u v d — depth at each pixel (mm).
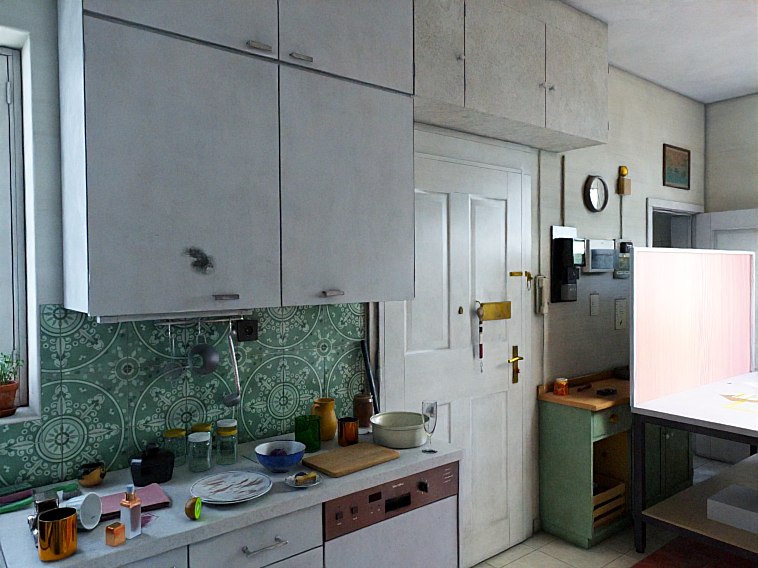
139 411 1965
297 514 1694
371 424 2206
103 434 1894
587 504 3165
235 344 2183
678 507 3179
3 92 1863
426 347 2785
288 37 1945
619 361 3992
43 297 1785
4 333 1870
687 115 4622
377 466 1925
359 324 2556
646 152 4205
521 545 3232
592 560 3064
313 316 2403
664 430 3641
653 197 4280
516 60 2719
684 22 3226
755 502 2988
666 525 3023
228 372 2166
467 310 2956
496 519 3129
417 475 1992
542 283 3336
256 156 1874
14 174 1883
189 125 1733
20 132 1889
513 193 3183
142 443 1972
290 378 2336
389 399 2628
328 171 2052
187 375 2068
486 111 2588
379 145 2199
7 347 1875
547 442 3359
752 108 4562
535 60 2812
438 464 2034
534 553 3141
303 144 1985
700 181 4789
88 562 1322
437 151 2830
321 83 2030
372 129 2177
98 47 1574
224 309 1809
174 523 1504
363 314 2569
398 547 1945
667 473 3671
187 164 1730
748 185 4591
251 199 1864
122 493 1669
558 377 3533
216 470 1901
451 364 2884
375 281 2192
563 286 3494
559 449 3297
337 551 1786
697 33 3378
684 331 3536
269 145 1903
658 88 4309
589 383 3549
